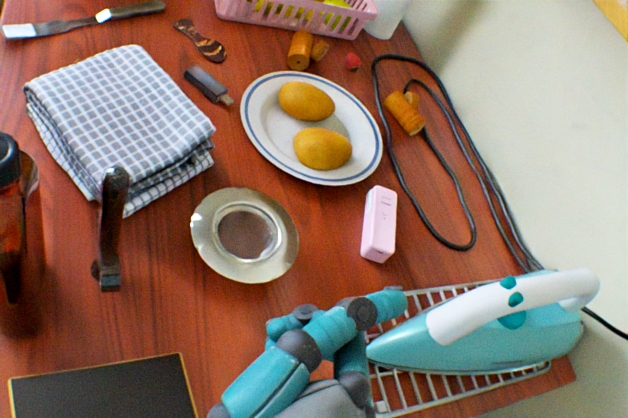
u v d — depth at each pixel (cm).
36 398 38.3
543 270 61.0
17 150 28.7
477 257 67.4
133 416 40.5
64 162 50.9
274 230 54.3
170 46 70.0
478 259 67.3
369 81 81.6
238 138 64.5
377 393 50.9
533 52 71.6
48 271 46.0
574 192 65.6
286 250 53.0
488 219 72.7
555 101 68.3
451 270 64.4
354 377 19.3
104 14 68.1
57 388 39.4
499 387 55.3
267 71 74.1
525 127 73.5
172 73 67.1
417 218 67.6
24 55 59.8
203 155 58.4
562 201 67.4
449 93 89.1
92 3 69.7
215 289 51.5
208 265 52.8
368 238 59.8
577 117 65.0
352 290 57.3
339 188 65.7
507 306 44.5
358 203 65.3
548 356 55.8
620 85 58.7
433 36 92.7
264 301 52.7
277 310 52.6
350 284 57.7
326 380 19.1
